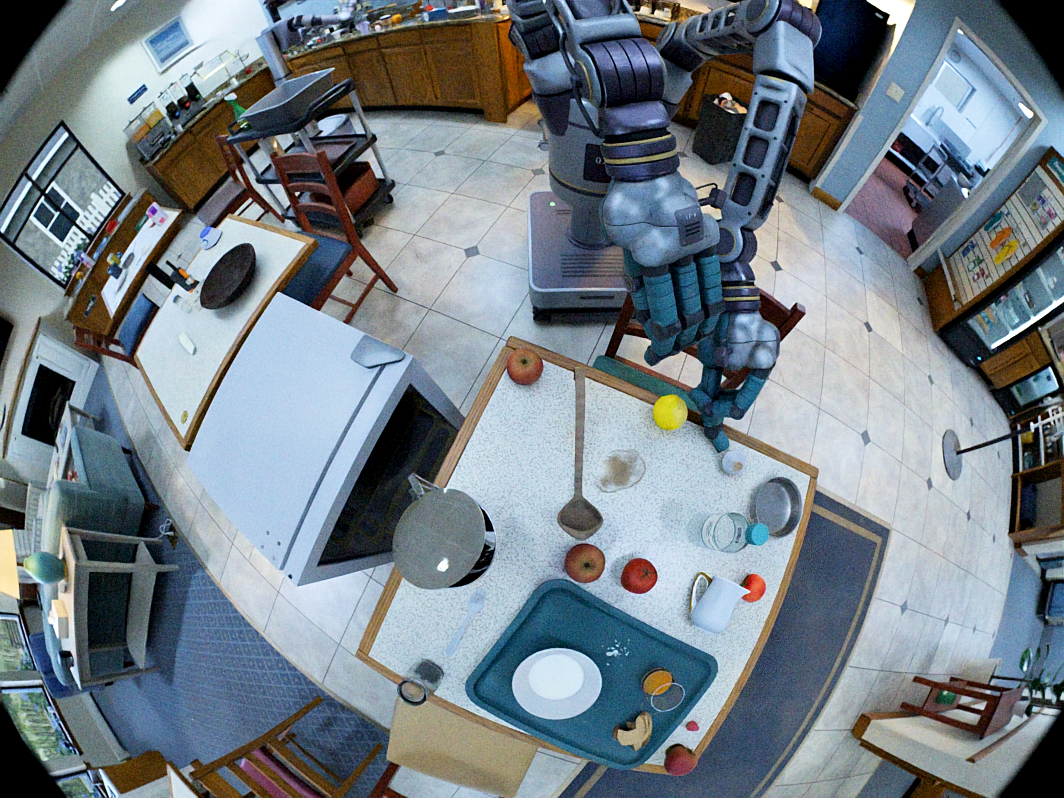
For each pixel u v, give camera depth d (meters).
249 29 1.505
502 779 0.590
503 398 0.674
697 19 0.399
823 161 1.666
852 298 1.600
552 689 0.473
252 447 0.548
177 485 1.365
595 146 0.821
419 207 1.877
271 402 0.577
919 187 2.294
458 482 0.625
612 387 0.674
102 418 1.553
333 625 1.161
